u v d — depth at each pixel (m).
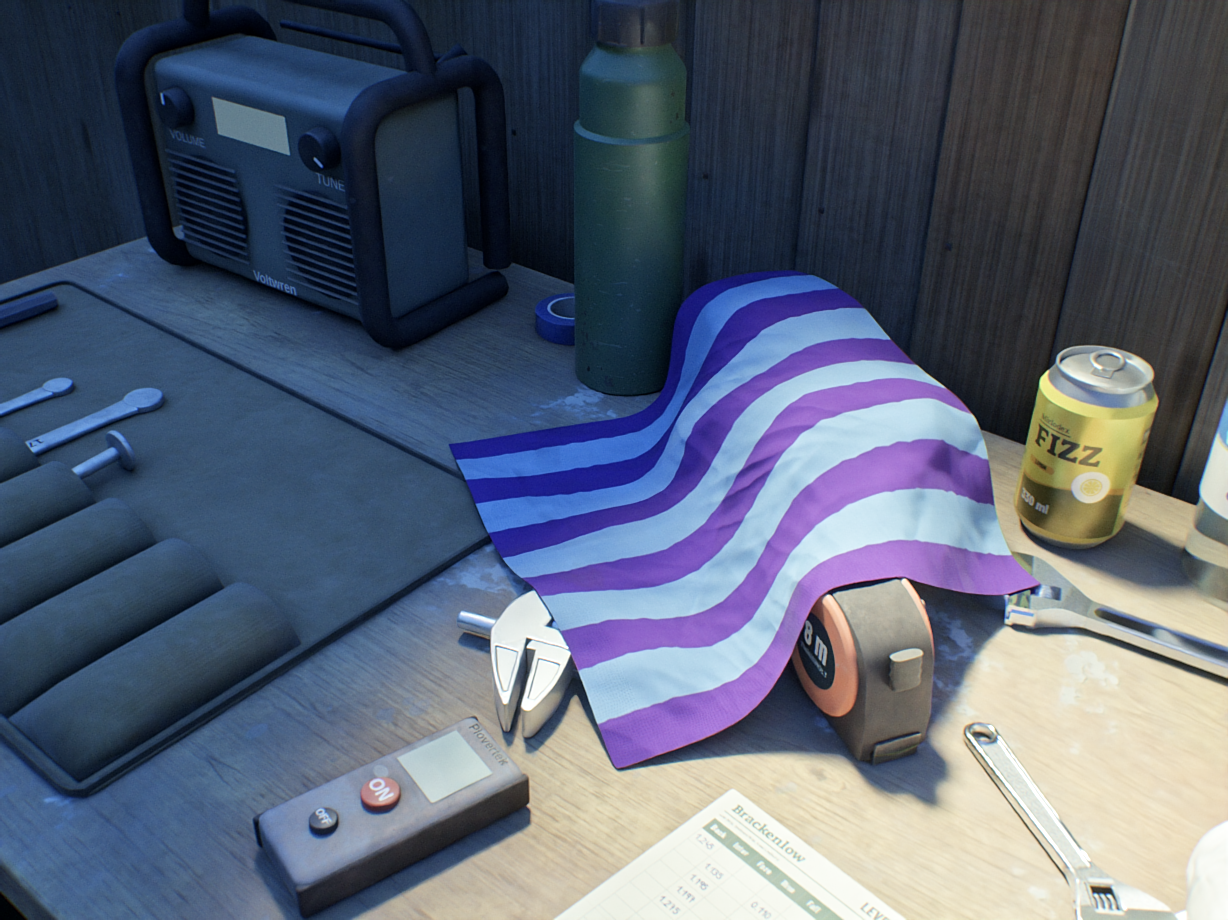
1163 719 0.652
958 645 0.700
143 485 0.827
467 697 0.663
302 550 0.767
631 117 0.827
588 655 0.660
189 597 0.715
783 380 0.773
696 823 0.576
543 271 1.173
